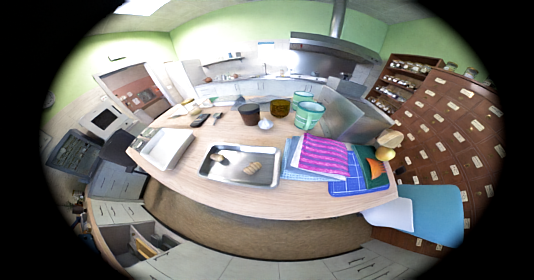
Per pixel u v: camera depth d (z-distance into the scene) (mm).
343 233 363
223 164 222
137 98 1055
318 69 1249
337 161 196
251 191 177
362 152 230
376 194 135
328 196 160
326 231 435
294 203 155
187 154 239
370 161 189
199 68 1156
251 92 1494
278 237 433
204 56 958
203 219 513
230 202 153
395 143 150
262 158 238
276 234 464
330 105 302
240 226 521
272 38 707
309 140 242
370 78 981
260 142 278
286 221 584
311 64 1172
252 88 1407
